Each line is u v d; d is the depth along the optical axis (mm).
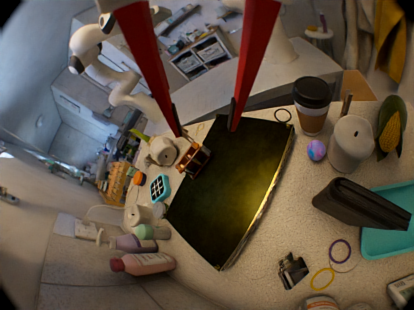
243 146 257
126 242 256
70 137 2696
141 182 459
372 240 72
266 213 210
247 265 184
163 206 330
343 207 74
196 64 1764
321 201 113
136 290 151
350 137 112
